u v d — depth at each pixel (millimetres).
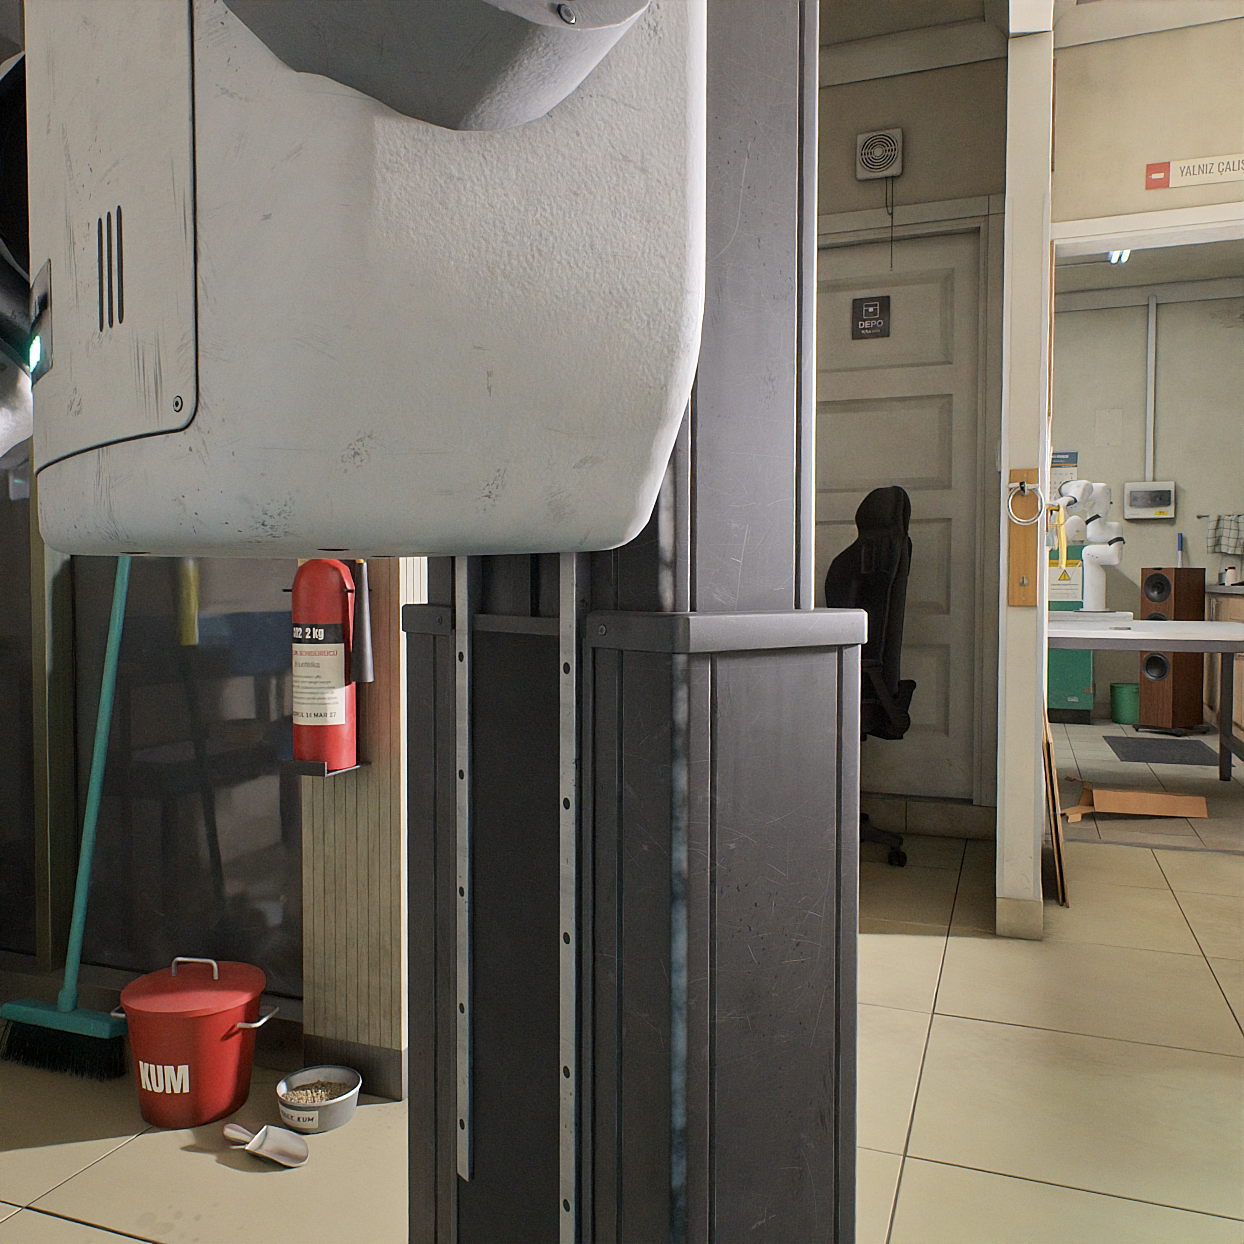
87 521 362
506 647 509
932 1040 2136
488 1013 528
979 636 3780
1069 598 6791
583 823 462
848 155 3896
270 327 288
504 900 515
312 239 282
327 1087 1865
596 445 359
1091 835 3858
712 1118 433
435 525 339
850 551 3744
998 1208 1566
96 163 340
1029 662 2723
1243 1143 1750
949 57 3751
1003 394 2726
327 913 1926
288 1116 1775
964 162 3756
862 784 3998
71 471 373
